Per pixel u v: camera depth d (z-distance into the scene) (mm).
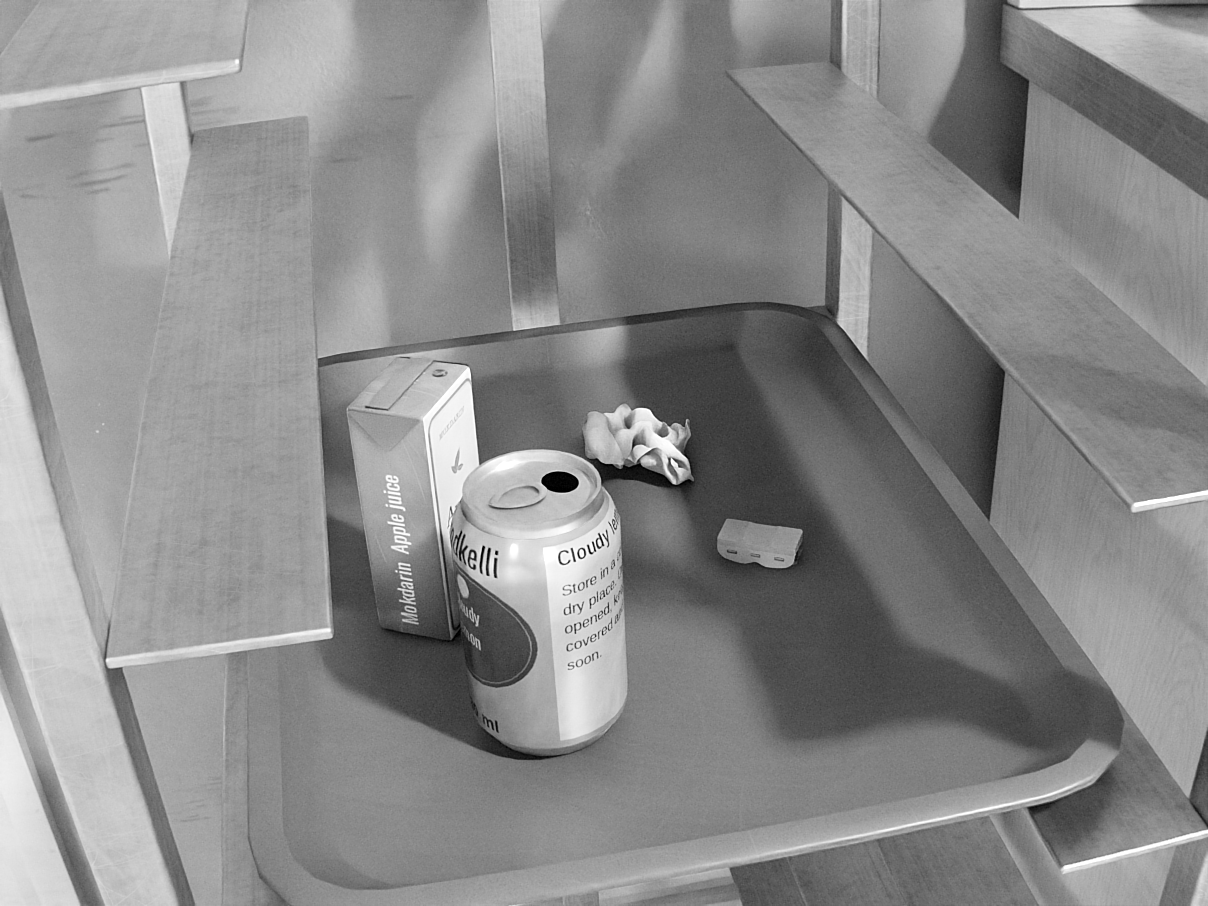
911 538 726
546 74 958
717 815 569
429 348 889
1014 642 638
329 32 915
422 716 628
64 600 392
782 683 636
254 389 545
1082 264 945
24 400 361
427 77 943
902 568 705
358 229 987
